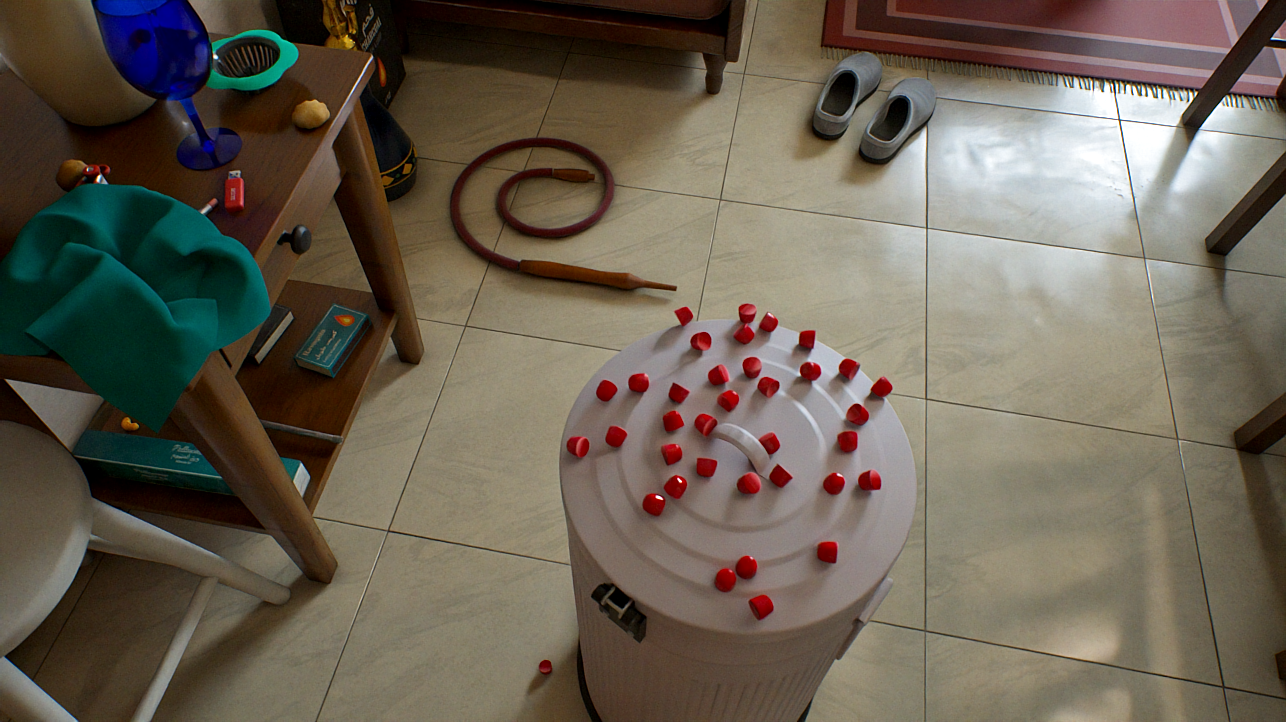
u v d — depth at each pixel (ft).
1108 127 6.270
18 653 4.140
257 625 4.218
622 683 3.113
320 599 4.291
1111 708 4.019
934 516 4.555
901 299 5.373
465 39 6.826
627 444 2.612
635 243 5.624
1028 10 7.027
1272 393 4.995
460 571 4.375
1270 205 5.226
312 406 4.335
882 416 2.705
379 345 4.546
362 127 3.821
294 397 4.364
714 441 2.605
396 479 4.663
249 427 3.298
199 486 4.025
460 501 4.593
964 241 5.643
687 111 6.353
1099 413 4.913
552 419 4.878
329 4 4.853
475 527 4.510
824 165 6.039
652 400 2.699
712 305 5.340
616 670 3.052
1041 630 4.221
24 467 3.031
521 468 4.704
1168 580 4.365
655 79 6.557
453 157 6.069
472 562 4.402
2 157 3.274
